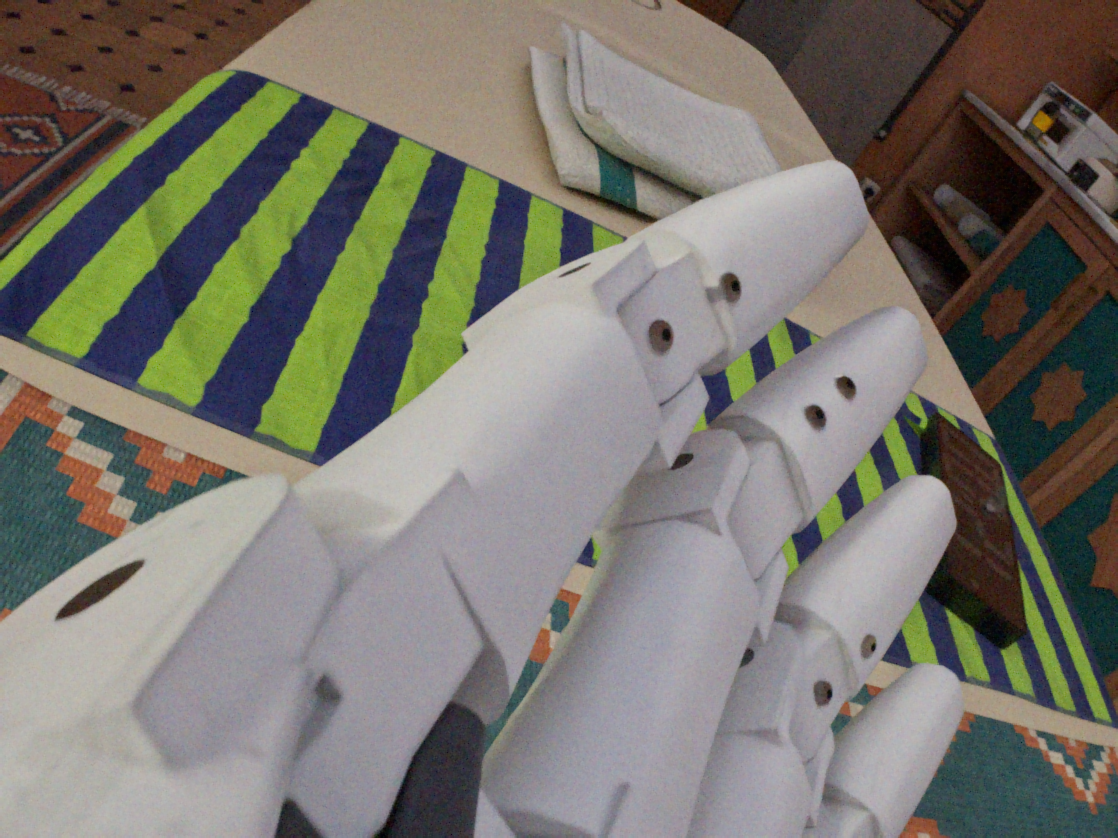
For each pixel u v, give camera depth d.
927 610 0.399
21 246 0.284
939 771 0.317
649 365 0.059
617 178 0.536
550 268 0.450
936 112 2.710
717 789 0.060
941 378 0.660
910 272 2.832
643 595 0.055
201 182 0.352
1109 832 0.343
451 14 0.708
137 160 0.343
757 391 0.079
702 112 0.686
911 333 0.088
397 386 0.324
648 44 1.008
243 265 0.328
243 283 0.320
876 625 0.078
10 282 0.261
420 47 0.607
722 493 0.063
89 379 0.251
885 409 0.083
